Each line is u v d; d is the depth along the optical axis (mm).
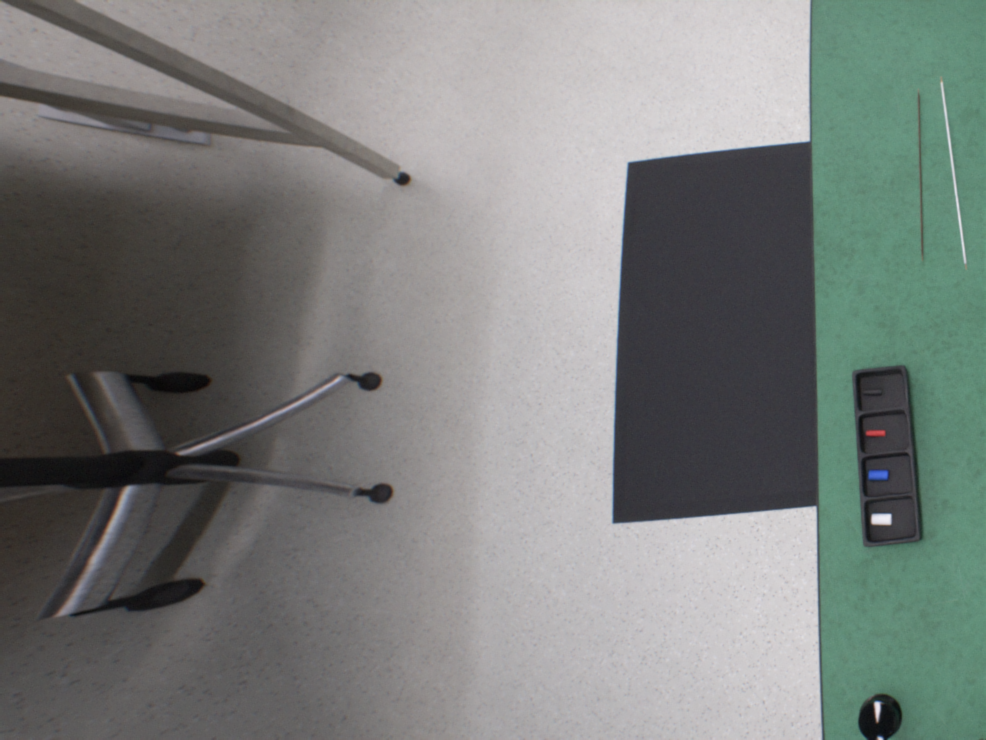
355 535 1458
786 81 1710
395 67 1762
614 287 1587
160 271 1615
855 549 706
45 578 1461
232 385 1549
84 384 1467
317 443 1512
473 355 1556
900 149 815
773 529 1449
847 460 728
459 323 1577
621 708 1366
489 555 1443
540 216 1638
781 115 1687
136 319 1587
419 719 1363
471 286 1599
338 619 1416
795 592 1418
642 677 1381
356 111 1728
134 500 1389
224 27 1769
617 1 1798
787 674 1380
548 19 1793
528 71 1751
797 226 1604
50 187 1657
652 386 1518
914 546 706
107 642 1428
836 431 736
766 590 1420
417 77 1755
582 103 1715
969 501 715
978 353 754
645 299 1568
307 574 1441
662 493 1462
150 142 1690
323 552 1451
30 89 1504
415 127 1718
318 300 1599
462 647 1395
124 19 1759
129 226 1640
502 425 1514
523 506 1469
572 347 1555
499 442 1504
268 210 1657
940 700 670
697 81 1718
